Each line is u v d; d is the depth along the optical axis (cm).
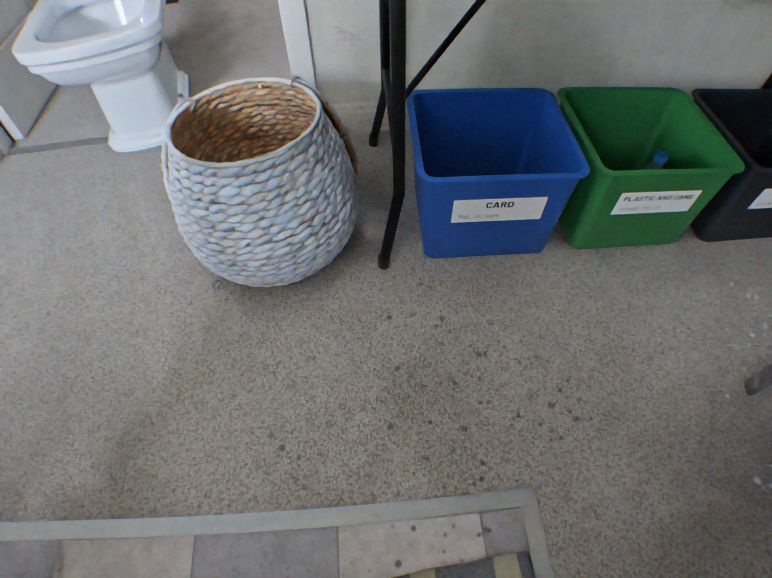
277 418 85.6
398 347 94.8
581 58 124.2
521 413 86.6
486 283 104.5
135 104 123.6
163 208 118.0
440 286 103.9
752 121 115.3
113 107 122.4
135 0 123.7
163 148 86.4
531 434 84.2
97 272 105.5
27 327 96.2
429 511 76.0
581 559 71.6
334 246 92.5
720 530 73.6
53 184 124.1
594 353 94.1
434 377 90.9
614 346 95.1
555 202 93.8
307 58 116.1
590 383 90.2
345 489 78.3
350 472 80.0
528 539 73.3
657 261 108.8
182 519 74.3
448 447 82.8
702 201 97.9
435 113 107.0
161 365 91.6
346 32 112.8
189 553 71.5
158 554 71.2
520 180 85.8
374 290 103.1
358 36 114.0
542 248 108.5
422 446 82.9
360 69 121.8
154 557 70.9
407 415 86.3
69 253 108.9
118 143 130.0
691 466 80.2
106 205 118.8
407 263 107.6
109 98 120.1
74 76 101.5
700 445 82.5
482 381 90.5
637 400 88.0
